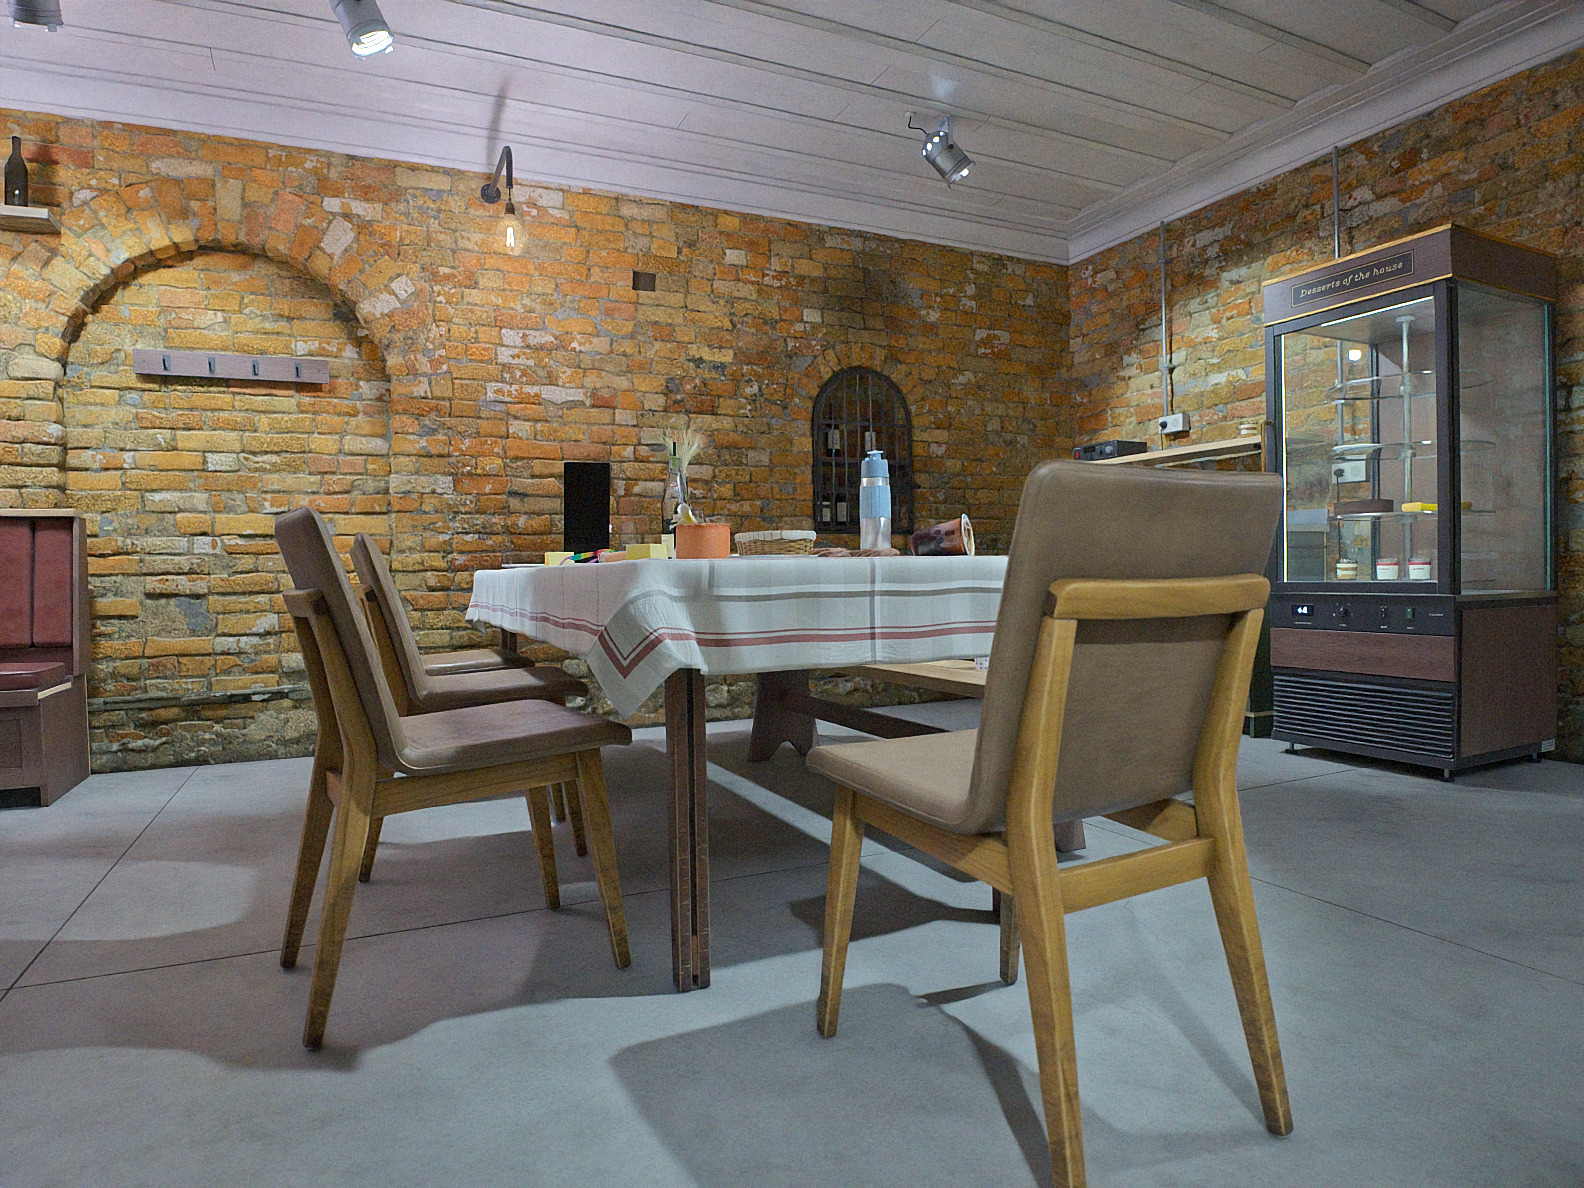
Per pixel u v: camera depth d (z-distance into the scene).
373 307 3.880
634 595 1.436
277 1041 1.430
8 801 2.935
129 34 3.160
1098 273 5.271
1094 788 1.127
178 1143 1.159
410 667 2.202
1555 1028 1.375
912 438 5.051
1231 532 1.099
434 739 1.613
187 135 3.577
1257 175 4.282
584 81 3.573
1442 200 3.548
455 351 4.024
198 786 3.247
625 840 2.535
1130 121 3.961
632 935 1.860
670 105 3.779
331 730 1.719
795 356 4.740
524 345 4.154
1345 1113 1.186
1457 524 2.911
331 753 1.719
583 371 4.275
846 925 1.400
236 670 3.792
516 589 2.602
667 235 4.431
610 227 4.313
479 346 4.067
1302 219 4.101
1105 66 3.514
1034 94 3.729
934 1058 1.364
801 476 4.761
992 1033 1.435
